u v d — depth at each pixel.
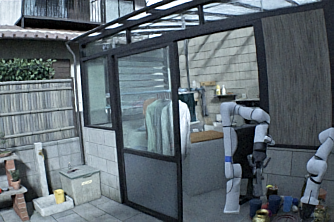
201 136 3.595
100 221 2.728
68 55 6.445
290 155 1.599
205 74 4.749
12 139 3.185
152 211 2.789
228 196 1.542
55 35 5.746
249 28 3.944
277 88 1.656
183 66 5.112
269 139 1.157
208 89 4.712
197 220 2.585
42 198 3.169
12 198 2.858
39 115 3.472
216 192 3.305
